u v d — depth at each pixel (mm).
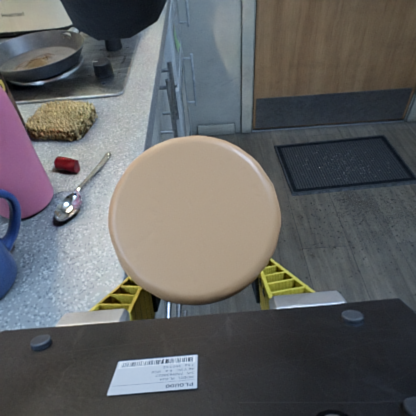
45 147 547
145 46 802
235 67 1817
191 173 144
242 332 105
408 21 1668
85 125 556
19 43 778
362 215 1569
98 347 106
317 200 1655
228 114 2007
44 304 351
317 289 1330
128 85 672
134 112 600
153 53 770
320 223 1556
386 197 1634
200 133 2076
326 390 80
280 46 1746
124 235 140
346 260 1411
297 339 99
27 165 403
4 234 423
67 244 404
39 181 426
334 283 1343
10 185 398
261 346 98
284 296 132
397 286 1313
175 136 951
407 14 1646
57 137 550
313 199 1661
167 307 611
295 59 1792
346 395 77
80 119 556
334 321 106
